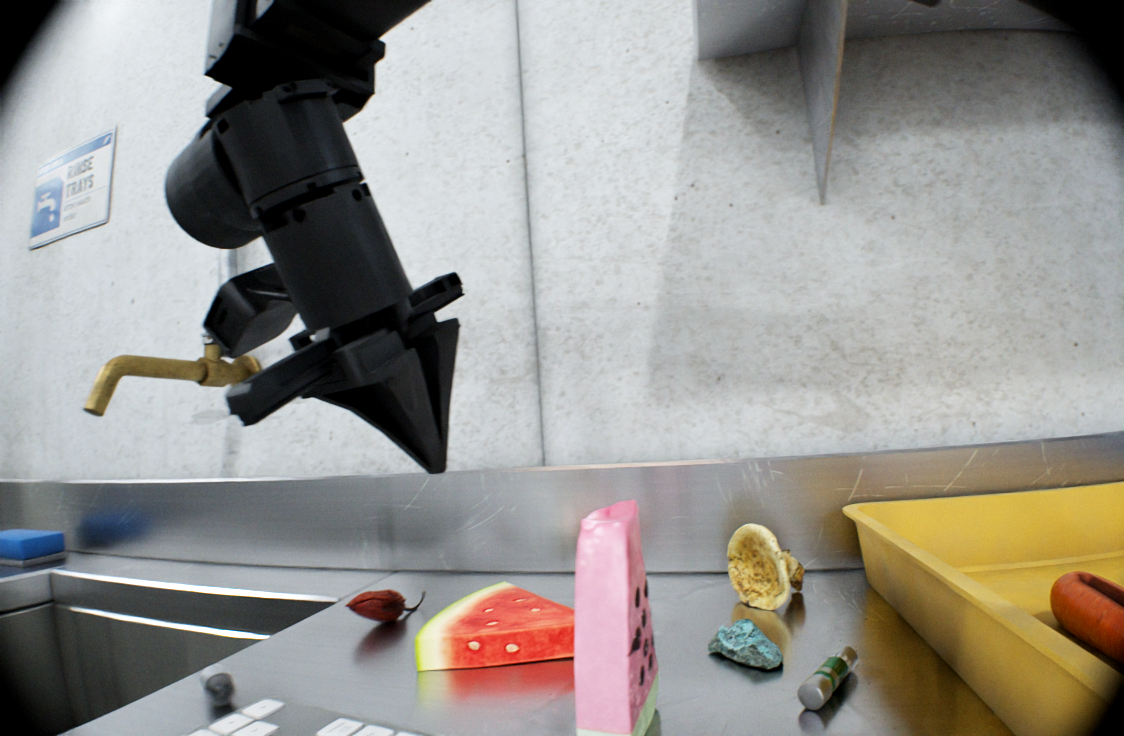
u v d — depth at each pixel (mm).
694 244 516
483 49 580
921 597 290
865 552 399
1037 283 440
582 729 223
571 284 544
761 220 502
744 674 288
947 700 232
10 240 790
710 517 483
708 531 483
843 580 429
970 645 230
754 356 499
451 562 541
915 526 417
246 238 293
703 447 507
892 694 246
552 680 299
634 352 526
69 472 719
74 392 722
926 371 462
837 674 256
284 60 239
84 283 726
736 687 274
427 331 297
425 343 287
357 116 616
